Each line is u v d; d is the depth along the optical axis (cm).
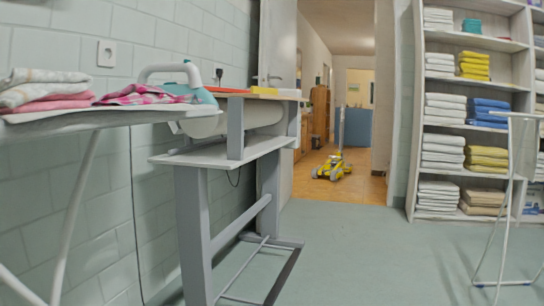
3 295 53.2
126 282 104.3
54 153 72.8
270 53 204.0
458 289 140.2
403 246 198.2
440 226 230.5
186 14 128.6
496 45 209.1
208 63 154.5
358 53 924.7
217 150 127.1
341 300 140.6
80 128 36.6
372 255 187.3
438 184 238.4
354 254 189.5
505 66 227.4
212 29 153.7
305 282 157.8
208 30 149.9
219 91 138.0
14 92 32.9
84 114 37.0
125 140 102.5
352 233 222.7
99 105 53.4
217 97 109.0
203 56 148.8
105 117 40.9
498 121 209.1
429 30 209.2
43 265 68.2
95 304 87.5
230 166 98.0
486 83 203.5
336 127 726.4
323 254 190.2
